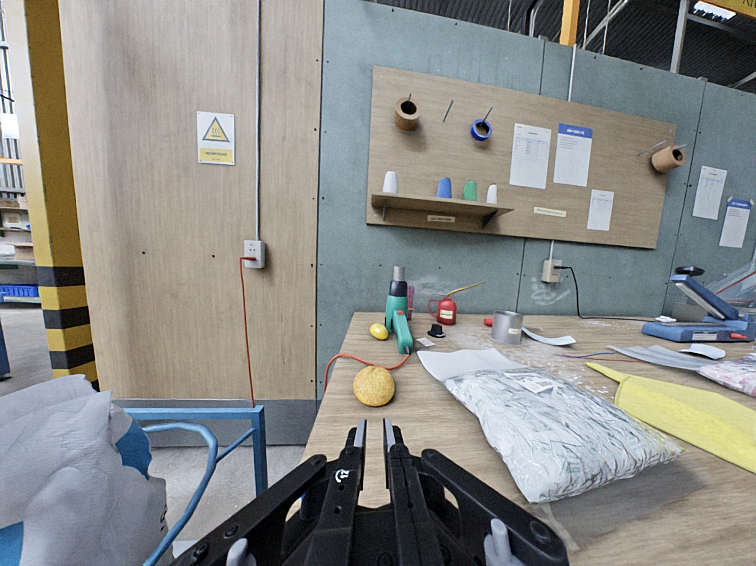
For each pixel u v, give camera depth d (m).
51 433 0.206
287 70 0.640
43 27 0.471
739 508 0.138
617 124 0.772
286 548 0.062
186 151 0.636
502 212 0.688
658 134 0.798
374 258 0.745
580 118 0.753
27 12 0.447
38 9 0.461
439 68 0.689
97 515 0.222
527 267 0.817
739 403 0.262
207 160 0.644
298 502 0.136
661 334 0.561
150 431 0.431
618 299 0.889
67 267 0.540
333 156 0.688
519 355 0.410
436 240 0.762
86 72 0.579
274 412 0.774
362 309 0.763
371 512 0.059
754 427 0.218
